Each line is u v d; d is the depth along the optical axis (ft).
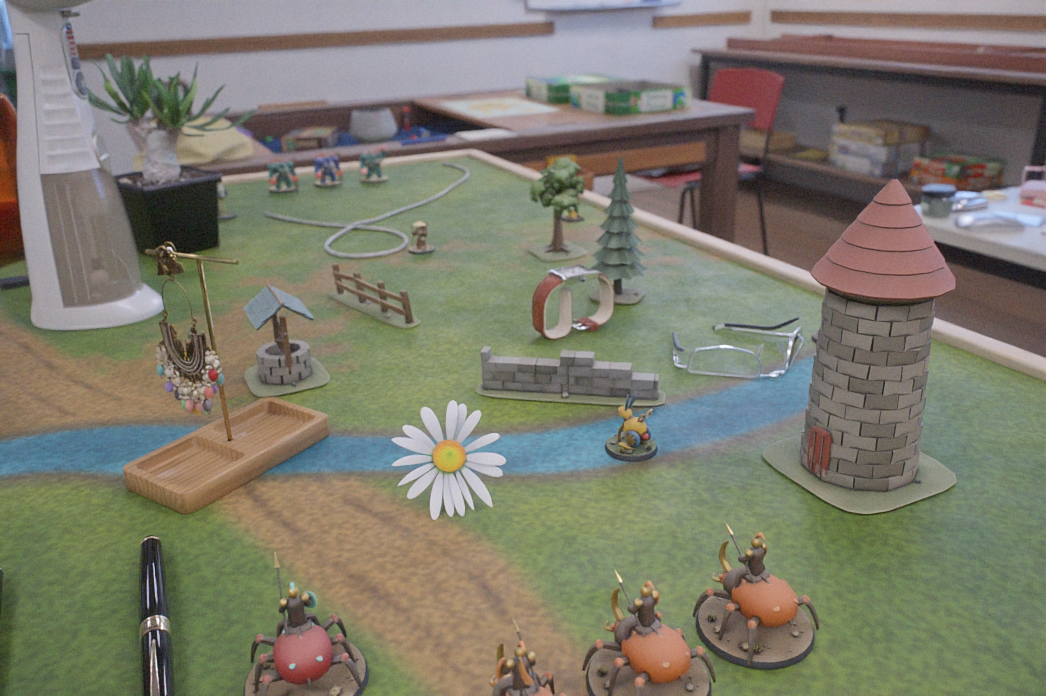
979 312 10.604
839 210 15.307
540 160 8.513
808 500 1.563
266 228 3.434
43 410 1.986
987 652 1.206
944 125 14.093
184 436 1.756
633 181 17.082
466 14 14.582
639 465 1.690
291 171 4.050
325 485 1.654
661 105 9.393
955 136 13.955
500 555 1.438
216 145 7.367
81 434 1.873
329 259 3.022
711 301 2.529
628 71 16.267
